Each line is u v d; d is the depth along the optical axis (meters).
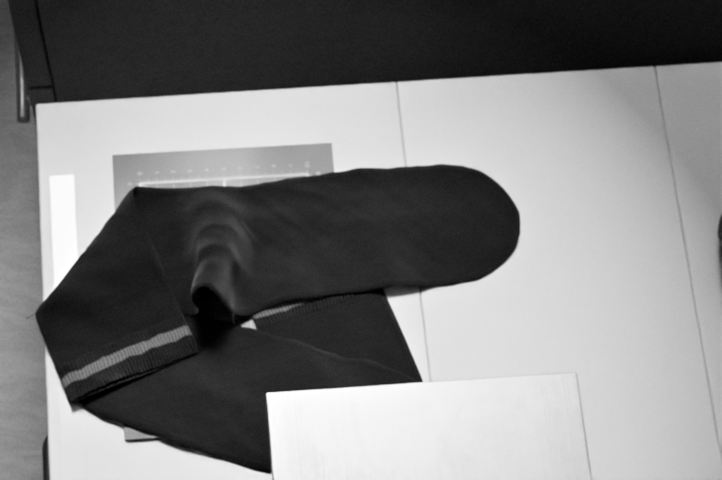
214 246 0.953
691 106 1.026
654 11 1.158
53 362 0.964
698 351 0.975
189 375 0.961
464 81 1.029
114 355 0.962
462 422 0.826
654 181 1.009
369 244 0.985
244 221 0.987
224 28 1.137
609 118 1.022
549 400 0.830
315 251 0.985
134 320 0.968
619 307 0.983
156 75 1.185
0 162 1.860
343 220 0.992
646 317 0.981
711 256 0.994
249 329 0.970
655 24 1.173
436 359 0.971
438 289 0.985
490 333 0.977
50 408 0.958
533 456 0.820
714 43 1.202
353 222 0.991
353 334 0.970
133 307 0.969
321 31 1.149
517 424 0.826
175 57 1.165
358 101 1.024
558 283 0.987
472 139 1.017
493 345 0.974
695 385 0.968
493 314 0.980
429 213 0.998
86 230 0.994
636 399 0.965
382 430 0.824
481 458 0.820
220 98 1.023
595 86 1.029
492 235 0.993
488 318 0.980
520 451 0.821
